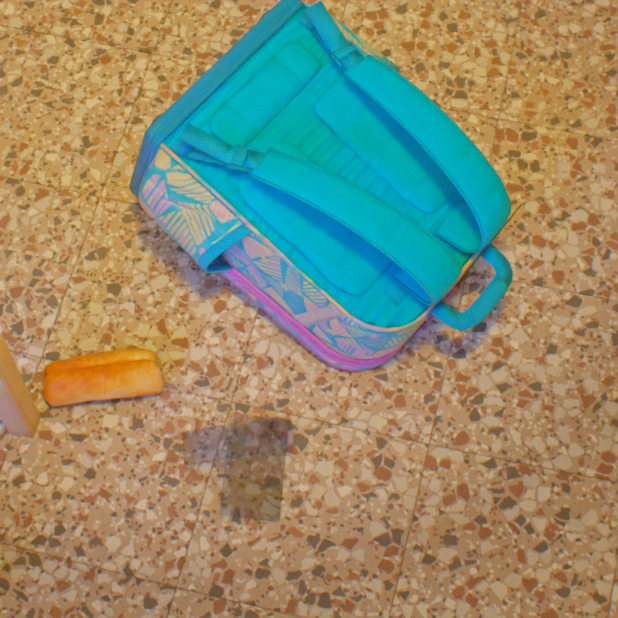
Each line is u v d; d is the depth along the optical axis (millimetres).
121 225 2202
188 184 1958
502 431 1987
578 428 1982
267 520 1935
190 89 2005
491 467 1959
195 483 1970
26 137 2299
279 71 2014
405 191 1986
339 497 1948
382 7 2406
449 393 2023
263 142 1986
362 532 1918
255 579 1890
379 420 2007
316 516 1935
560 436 1977
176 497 1960
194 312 2115
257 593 1879
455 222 1970
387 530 1918
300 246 1930
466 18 2385
